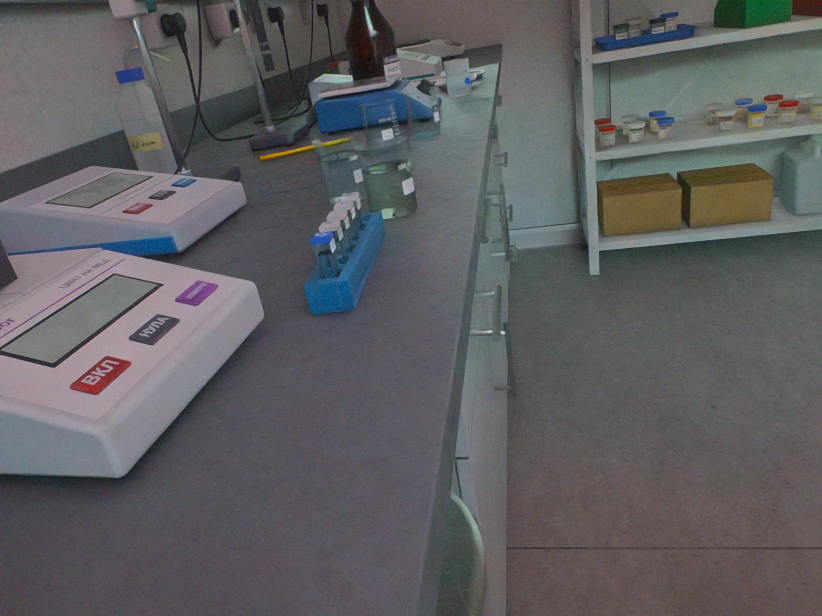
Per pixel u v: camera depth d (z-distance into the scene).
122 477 0.296
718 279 2.263
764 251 2.406
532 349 2.040
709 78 2.422
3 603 0.236
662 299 2.198
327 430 0.302
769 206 2.296
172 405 0.317
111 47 1.077
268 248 0.578
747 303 2.076
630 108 2.515
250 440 0.306
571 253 2.704
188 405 0.346
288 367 0.366
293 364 0.368
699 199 2.322
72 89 0.975
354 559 0.227
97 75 1.035
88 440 0.274
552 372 1.900
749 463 1.430
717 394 1.673
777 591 1.137
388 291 0.442
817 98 2.121
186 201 0.640
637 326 2.060
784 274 2.214
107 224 0.587
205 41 1.407
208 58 1.414
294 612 0.211
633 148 2.219
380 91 1.059
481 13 2.437
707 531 1.281
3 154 0.835
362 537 0.236
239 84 1.561
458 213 0.577
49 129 0.920
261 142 1.078
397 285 0.449
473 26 2.462
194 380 0.337
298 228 0.620
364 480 0.265
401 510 0.245
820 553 1.192
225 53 1.500
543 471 1.519
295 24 2.000
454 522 0.630
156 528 0.260
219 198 0.662
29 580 0.245
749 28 2.020
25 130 0.875
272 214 0.685
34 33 0.907
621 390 1.760
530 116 2.587
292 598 0.216
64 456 0.283
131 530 0.261
